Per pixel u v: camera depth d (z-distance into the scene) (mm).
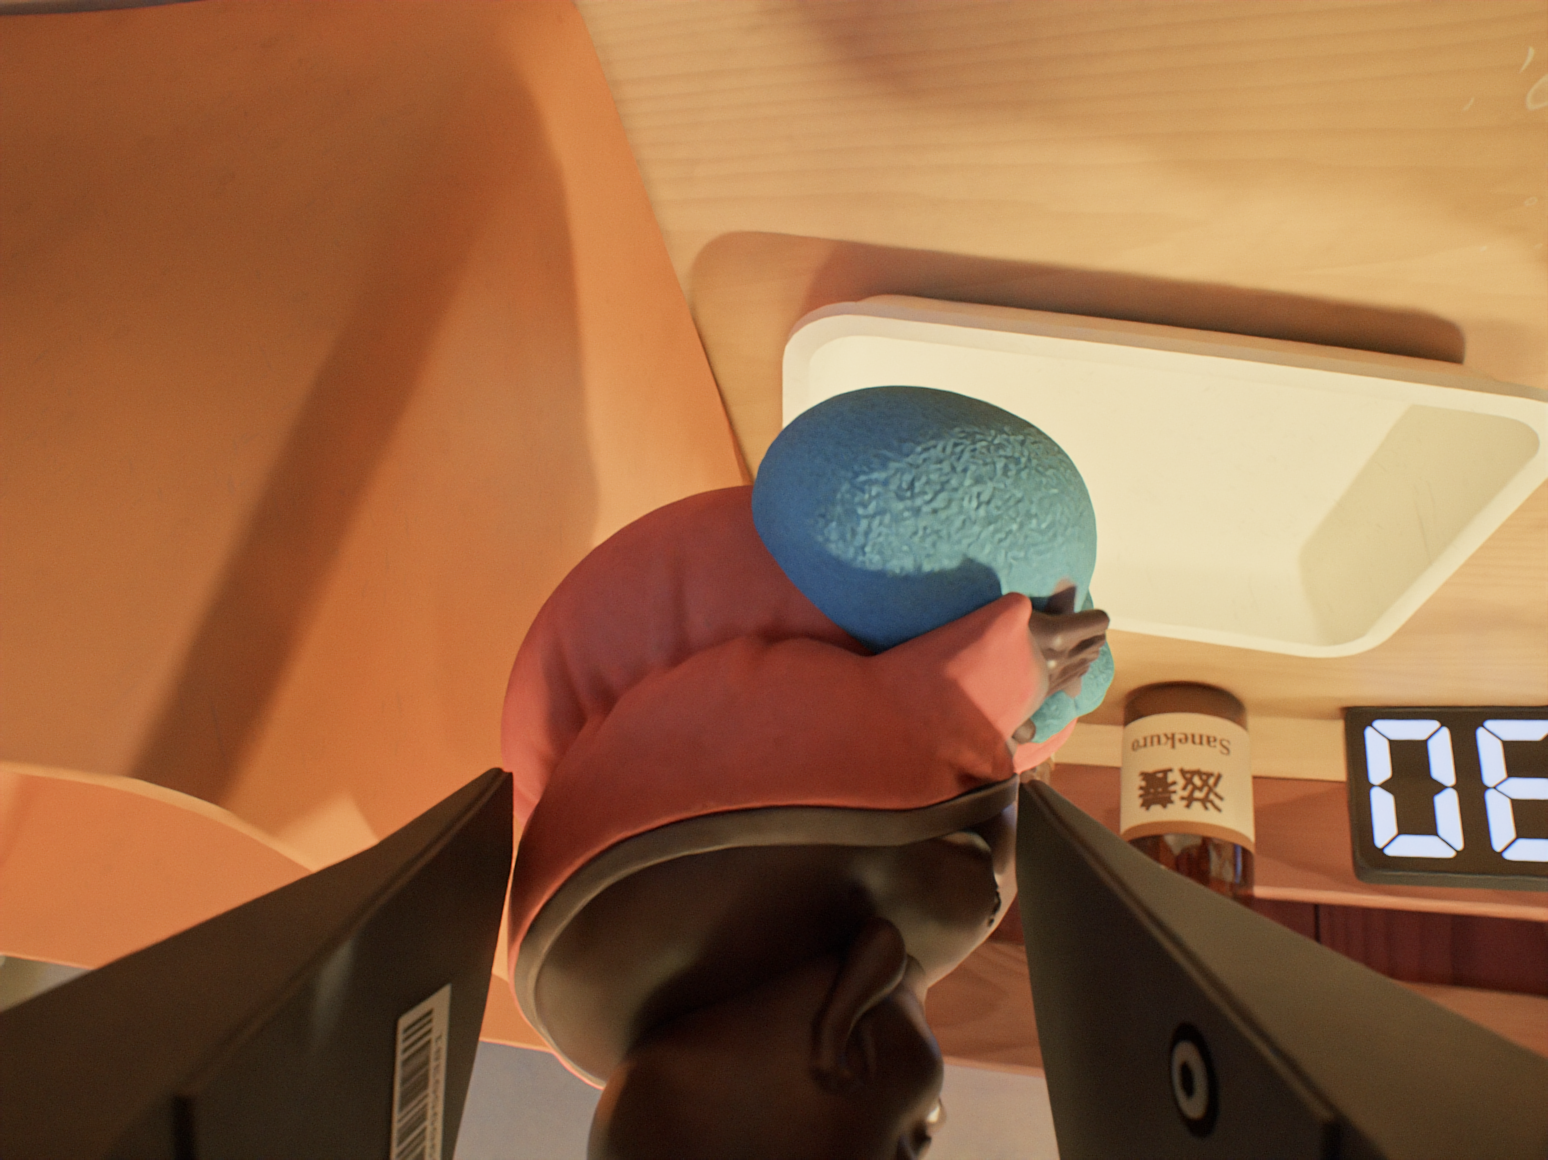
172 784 126
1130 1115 96
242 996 77
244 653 135
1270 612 337
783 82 228
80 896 344
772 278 275
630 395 244
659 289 261
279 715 137
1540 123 207
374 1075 93
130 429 155
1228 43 204
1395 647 372
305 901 94
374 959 93
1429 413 272
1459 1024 77
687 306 284
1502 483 260
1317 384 242
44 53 227
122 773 124
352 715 150
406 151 181
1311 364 239
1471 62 199
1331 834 457
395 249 170
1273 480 305
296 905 93
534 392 200
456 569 175
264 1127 75
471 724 181
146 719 128
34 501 151
